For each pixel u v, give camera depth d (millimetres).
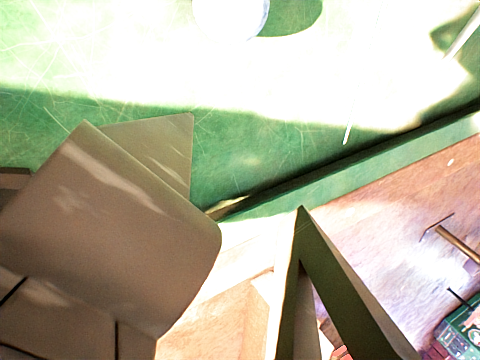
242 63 370
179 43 322
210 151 416
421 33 498
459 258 5343
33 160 313
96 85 305
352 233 2769
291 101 439
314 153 526
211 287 502
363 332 91
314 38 402
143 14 292
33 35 261
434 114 652
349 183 545
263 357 2564
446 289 6188
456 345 7875
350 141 558
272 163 488
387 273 3849
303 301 112
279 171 506
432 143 619
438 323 8093
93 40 284
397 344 89
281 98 428
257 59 377
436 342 9652
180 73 340
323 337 2096
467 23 498
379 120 567
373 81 503
